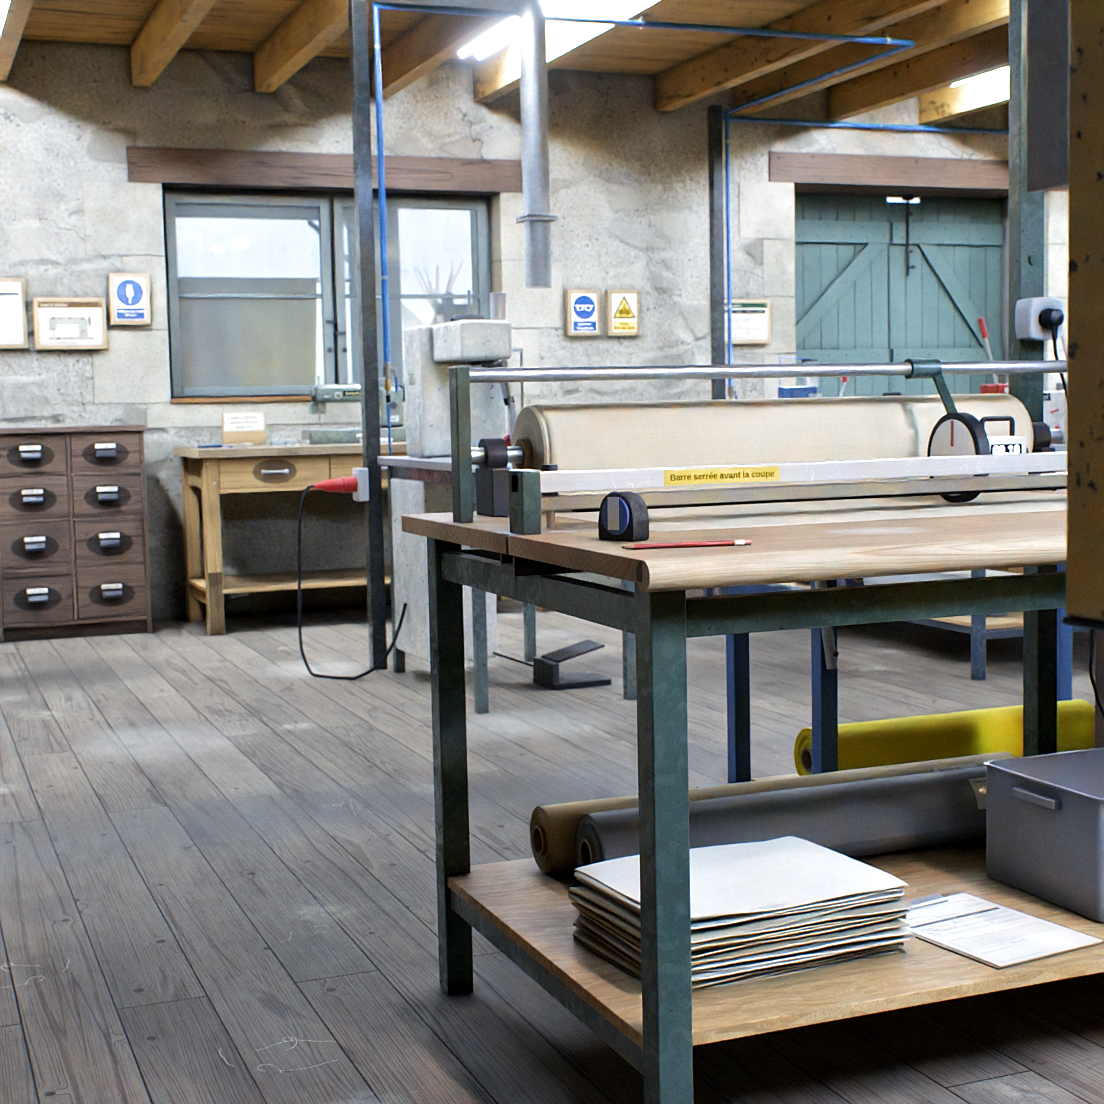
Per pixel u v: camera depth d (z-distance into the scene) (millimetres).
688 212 9387
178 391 8551
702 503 2646
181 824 4262
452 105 8835
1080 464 870
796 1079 2577
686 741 2116
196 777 4808
